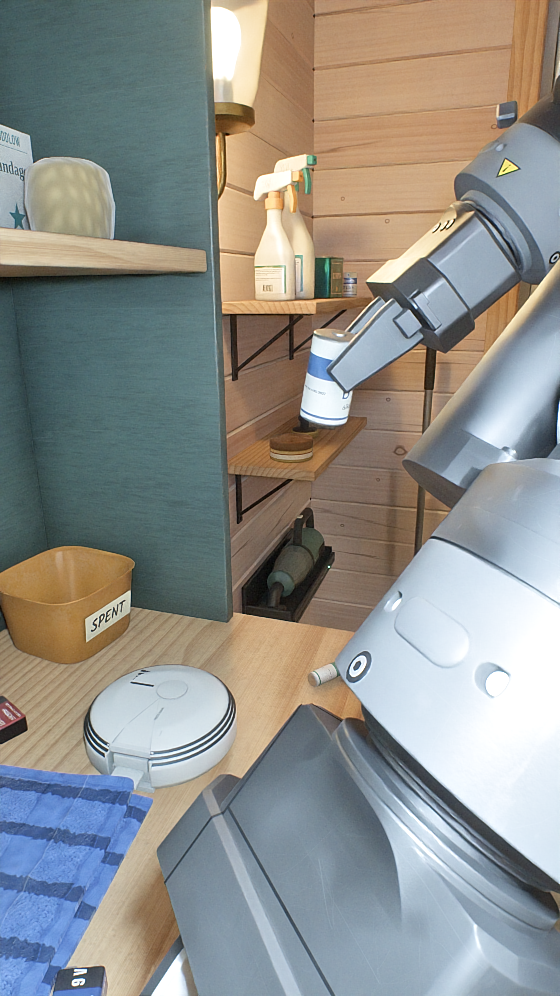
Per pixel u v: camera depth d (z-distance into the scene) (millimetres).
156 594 732
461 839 132
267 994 131
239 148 1219
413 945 119
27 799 448
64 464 715
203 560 695
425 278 352
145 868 411
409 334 382
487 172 361
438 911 119
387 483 1914
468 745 119
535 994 115
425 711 126
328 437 1496
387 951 121
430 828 129
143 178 581
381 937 124
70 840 414
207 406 634
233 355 1275
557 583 123
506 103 392
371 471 1918
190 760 474
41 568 709
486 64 1499
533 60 1454
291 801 159
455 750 120
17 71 587
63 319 656
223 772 493
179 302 608
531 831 113
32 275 607
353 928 129
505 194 353
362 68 1586
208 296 597
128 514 708
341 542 2026
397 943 121
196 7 520
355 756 144
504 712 119
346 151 1659
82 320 649
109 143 581
